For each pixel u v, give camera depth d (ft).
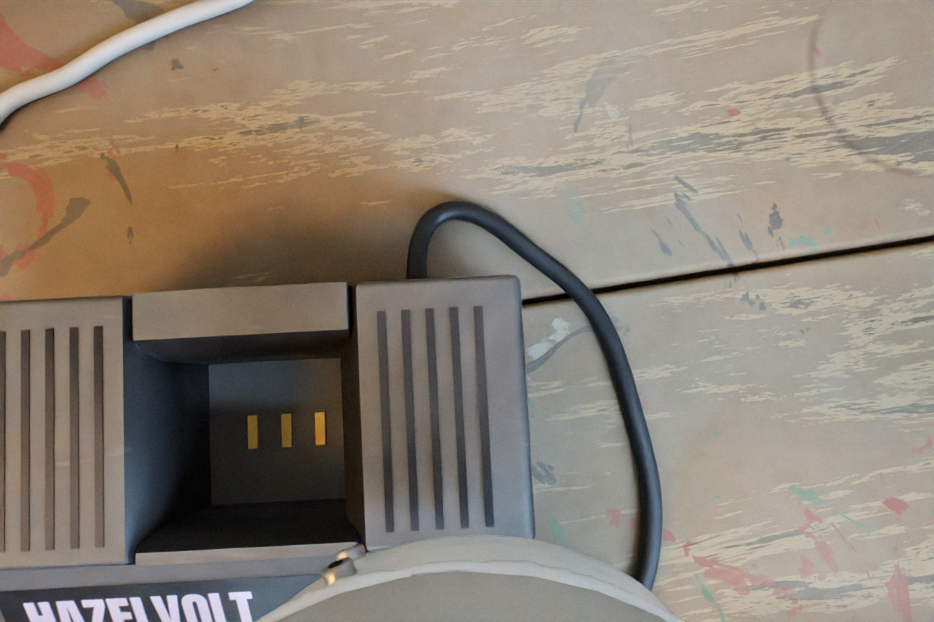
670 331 0.844
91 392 0.620
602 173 0.861
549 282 0.850
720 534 0.824
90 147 0.868
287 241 0.857
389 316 0.624
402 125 0.868
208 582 0.622
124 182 0.864
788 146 0.863
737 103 0.868
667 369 0.840
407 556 0.379
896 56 0.871
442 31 0.878
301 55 0.877
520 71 0.873
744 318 0.845
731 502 0.827
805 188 0.858
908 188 0.857
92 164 0.866
